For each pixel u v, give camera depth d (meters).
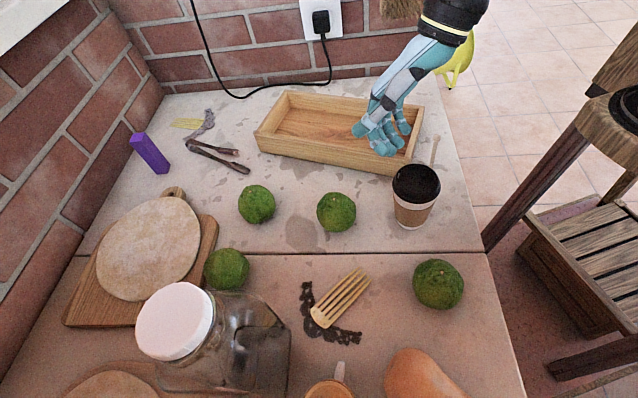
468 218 0.496
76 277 0.531
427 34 0.345
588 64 2.005
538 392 0.911
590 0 2.457
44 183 0.510
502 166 1.619
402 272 0.459
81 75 0.587
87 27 0.607
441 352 0.391
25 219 0.480
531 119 1.788
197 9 0.659
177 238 0.520
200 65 0.766
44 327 0.484
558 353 0.961
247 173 0.619
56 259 0.526
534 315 1.032
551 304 1.045
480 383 0.366
